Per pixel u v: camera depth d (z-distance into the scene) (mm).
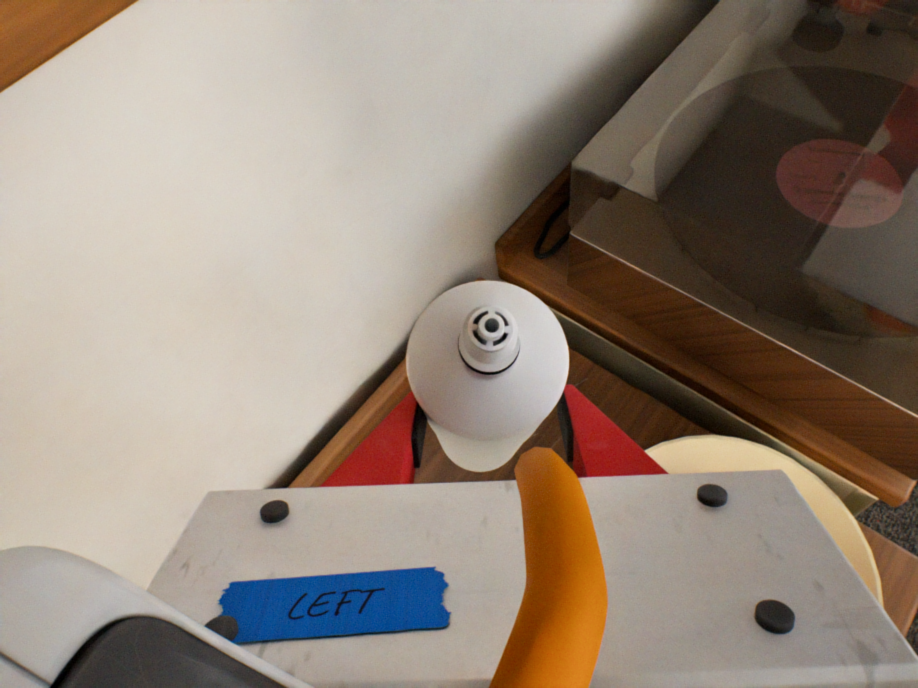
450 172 526
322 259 452
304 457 566
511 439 221
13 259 281
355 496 146
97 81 272
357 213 458
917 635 1166
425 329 217
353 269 487
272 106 353
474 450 245
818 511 472
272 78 343
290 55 345
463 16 441
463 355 200
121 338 349
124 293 337
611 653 103
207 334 400
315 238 435
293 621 113
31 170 269
